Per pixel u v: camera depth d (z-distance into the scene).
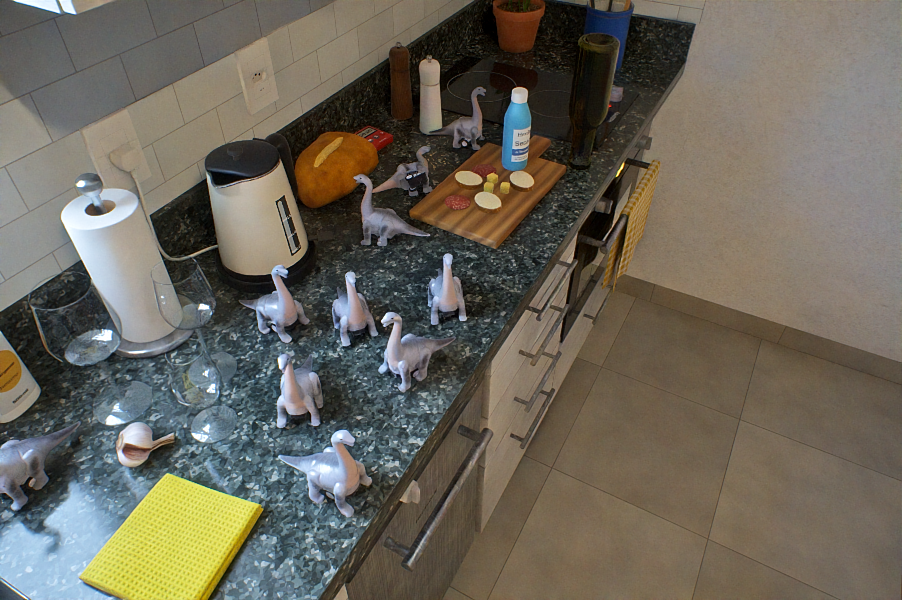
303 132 1.405
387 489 0.851
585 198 1.345
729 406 2.080
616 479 1.887
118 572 0.755
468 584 1.665
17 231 0.938
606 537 1.757
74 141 0.968
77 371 1.003
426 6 1.705
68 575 0.772
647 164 1.845
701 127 1.950
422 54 1.739
